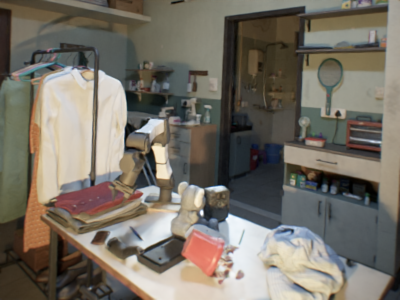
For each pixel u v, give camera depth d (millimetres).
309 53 2957
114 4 4266
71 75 1721
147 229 1331
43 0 3528
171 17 4308
